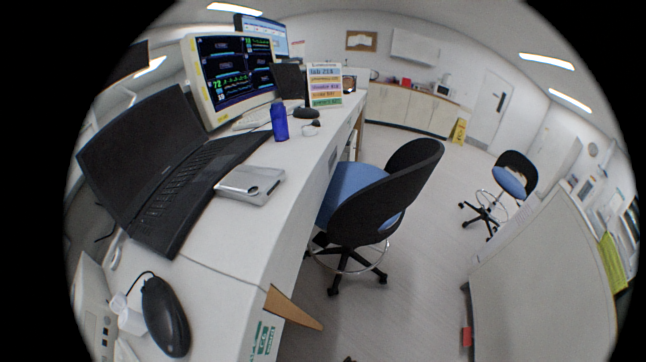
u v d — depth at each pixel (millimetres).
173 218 147
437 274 1003
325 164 373
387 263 1040
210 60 196
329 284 934
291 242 244
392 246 1121
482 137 2745
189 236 156
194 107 402
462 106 2327
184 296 110
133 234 116
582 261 137
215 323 104
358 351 711
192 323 96
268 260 154
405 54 1638
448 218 1336
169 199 169
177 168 242
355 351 710
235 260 147
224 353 89
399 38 1385
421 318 826
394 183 294
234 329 106
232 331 104
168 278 116
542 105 1190
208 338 93
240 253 152
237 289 129
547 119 1311
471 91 1982
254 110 528
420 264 1046
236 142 295
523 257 451
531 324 304
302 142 317
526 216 485
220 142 307
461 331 758
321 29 1455
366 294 910
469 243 1179
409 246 1129
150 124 124
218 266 139
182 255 141
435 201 1461
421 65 1896
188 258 140
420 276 992
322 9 1005
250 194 185
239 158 248
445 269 1027
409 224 1254
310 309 834
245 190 196
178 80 1488
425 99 2128
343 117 458
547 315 241
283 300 225
